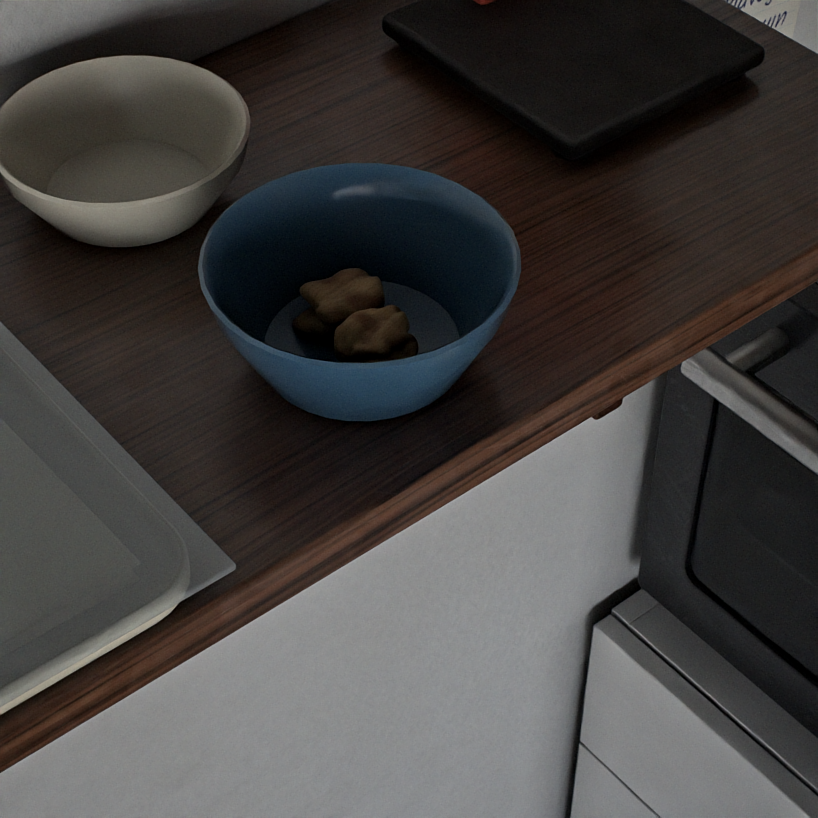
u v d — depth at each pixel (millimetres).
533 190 665
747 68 709
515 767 1354
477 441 569
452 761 1275
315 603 1032
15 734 494
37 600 515
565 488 1150
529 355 599
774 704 1213
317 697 1097
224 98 659
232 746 1064
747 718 1205
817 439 934
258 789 1115
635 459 1191
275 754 1103
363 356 577
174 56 722
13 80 677
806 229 648
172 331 607
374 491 553
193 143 672
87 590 517
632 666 1246
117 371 593
